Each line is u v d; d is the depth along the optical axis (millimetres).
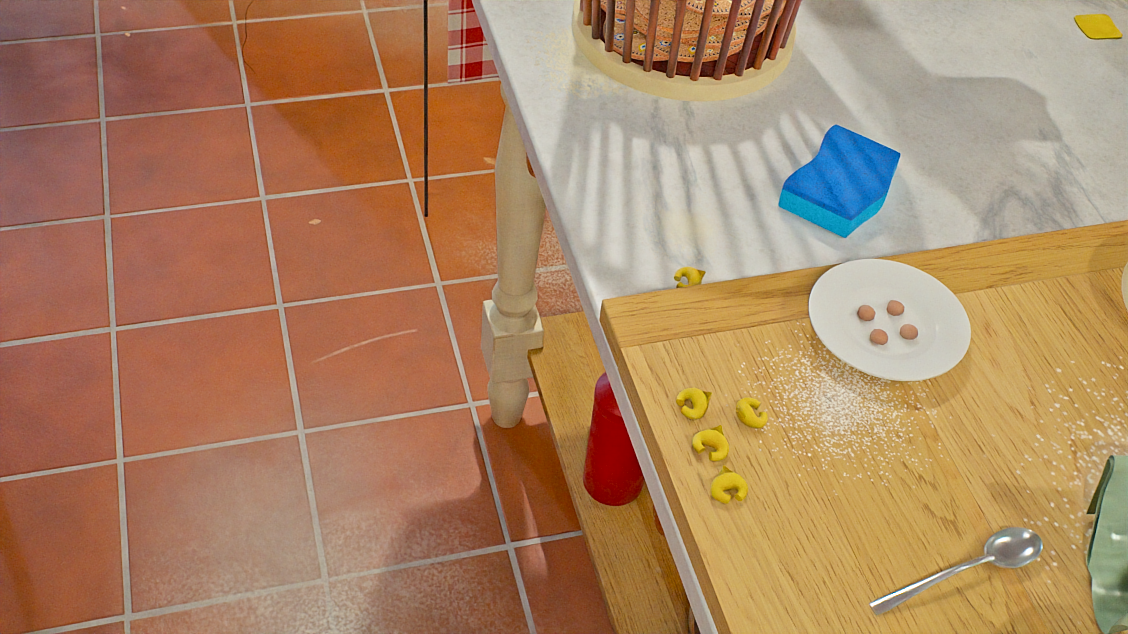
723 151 1170
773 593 845
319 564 1842
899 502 900
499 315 1848
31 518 1855
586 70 1231
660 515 932
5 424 1958
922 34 1313
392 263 2239
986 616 845
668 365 966
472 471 1965
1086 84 1278
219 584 1808
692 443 913
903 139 1200
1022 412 962
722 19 1178
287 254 2234
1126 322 1032
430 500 1926
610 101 1204
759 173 1154
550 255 2280
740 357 977
